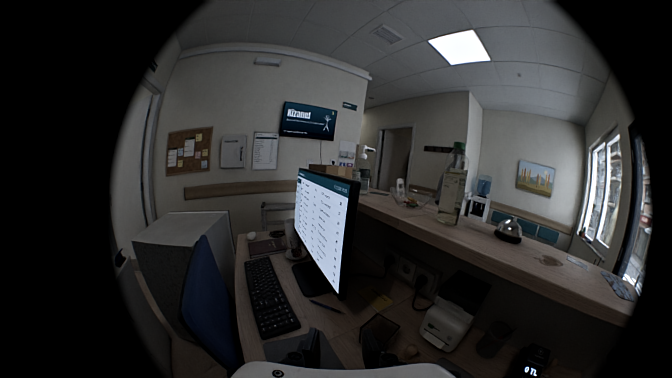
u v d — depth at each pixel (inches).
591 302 3.35
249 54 38.71
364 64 74.84
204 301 8.52
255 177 64.15
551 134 65.82
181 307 5.24
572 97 30.29
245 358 8.96
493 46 35.41
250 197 64.70
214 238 26.35
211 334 6.79
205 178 46.62
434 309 15.62
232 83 40.61
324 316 18.40
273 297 18.11
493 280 16.50
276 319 14.97
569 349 5.68
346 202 14.61
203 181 46.16
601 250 23.73
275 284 20.55
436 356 13.88
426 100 108.48
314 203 21.27
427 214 20.18
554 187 71.05
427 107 109.01
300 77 61.47
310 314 18.17
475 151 105.40
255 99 51.93
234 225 61.51
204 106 35.27
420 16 32.13
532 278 7.78
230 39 25.30
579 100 27.22
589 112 26.68
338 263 16.07
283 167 72.28
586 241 38.75
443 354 14.06
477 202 109.69
